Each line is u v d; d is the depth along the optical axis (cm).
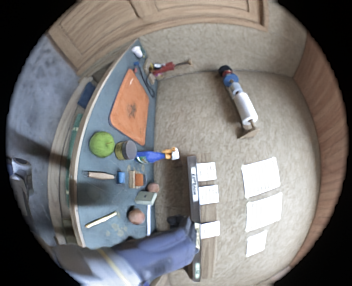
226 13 35.1
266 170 53.6
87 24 25.8
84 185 21.1
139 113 60.3
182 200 60.7
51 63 27.5
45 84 31.0
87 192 21.4
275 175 50.1
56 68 37.5
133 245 6.7
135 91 56.5
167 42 66.5
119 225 28.9
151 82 83.6
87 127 25.5
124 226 31.1
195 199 43.1
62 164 49.5
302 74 46.6
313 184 31.2
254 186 52.6
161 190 65.8
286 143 54.6
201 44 68.3
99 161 29.1
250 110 54.9
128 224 33.8
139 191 49.5
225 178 59.8
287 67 61.4
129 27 48.3
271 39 39.9
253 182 53.7
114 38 54.3
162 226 56.2
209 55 79.0
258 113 69.0
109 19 33.4
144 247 6.8
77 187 18.5
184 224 11.6
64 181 47.8
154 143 79.3
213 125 74.1
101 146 23.9
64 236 22.0
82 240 11.6
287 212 36.0
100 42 52.1
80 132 23.5
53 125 50.1
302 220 23.5
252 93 76.5
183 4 33.1
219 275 28.6
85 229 15.0
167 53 77.4
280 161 52.4
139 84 61.7
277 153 55.0
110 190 31.1
